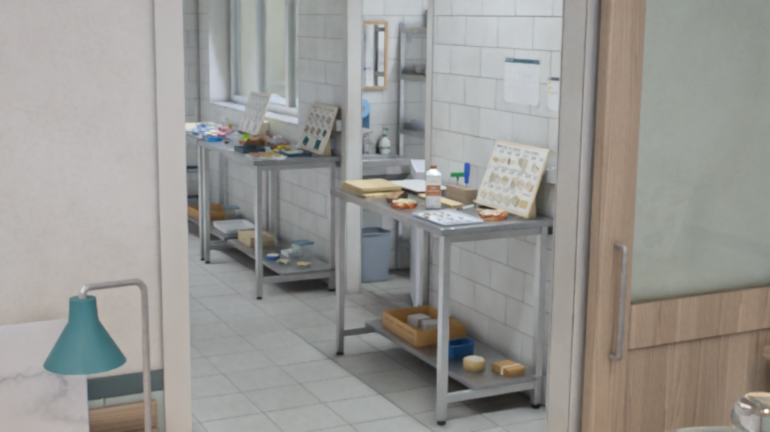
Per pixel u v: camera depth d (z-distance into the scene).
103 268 2.285
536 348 4.986
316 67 7.256
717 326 2.996
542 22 4.881
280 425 4.804
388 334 5.643
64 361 1.855
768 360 3.124
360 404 5.074
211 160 9.520
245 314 6.578
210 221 8.671
